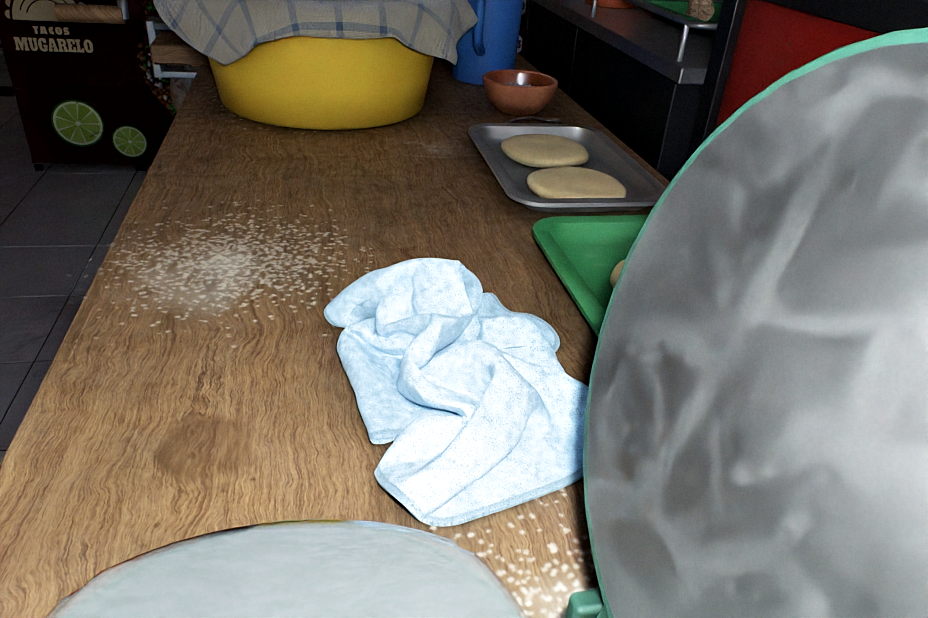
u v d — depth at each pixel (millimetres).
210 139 839
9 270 2263
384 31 798
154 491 369
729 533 199
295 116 880
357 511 366
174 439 402
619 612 240
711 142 240
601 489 263
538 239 615
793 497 181
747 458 198
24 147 3188
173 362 464
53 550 334
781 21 730
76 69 2792
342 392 448
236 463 389
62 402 423
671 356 239
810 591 172
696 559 210
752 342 205
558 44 1305
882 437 161
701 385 222
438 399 396
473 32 1061
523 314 524
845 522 166
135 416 417
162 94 2892
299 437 410
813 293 187
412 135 904
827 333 181
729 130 232
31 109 2834
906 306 162
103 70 2812
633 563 238
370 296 485
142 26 2759
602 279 595
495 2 1085
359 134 893
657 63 935
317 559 297
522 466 392
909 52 174
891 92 176
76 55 2768
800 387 185
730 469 204
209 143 827
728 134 232
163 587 281
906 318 161
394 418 416
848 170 184
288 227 649
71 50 2756
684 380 230
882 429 162
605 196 728
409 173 788
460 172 801
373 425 408
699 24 866
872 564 158
